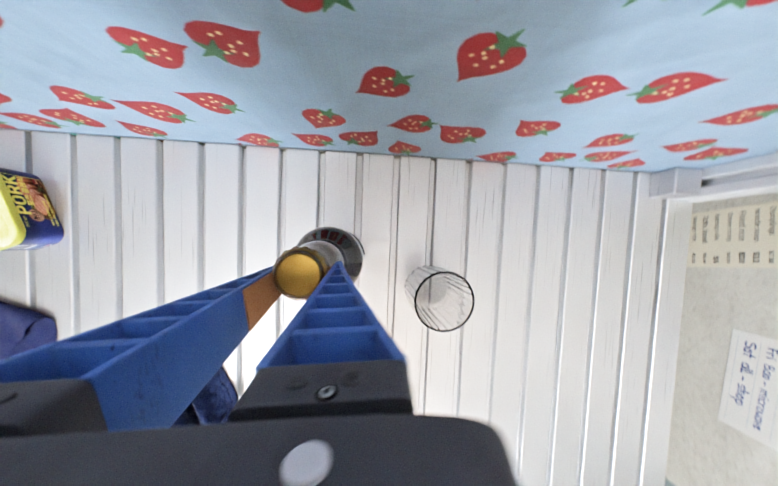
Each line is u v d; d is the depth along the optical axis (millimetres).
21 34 172
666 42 157
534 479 425
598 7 136
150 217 357
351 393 52
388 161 378
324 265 156
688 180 378
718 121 247
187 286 366
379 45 169
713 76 185
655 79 191
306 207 373
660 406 435
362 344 79
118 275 363
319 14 147
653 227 416
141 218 356
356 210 390
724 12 136
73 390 57
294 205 371
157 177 357
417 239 388
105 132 336
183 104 256
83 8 150
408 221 385
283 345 71
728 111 229
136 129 322
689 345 489
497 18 145
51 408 53
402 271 389
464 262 405
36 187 335
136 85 226
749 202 420
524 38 158
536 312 409
